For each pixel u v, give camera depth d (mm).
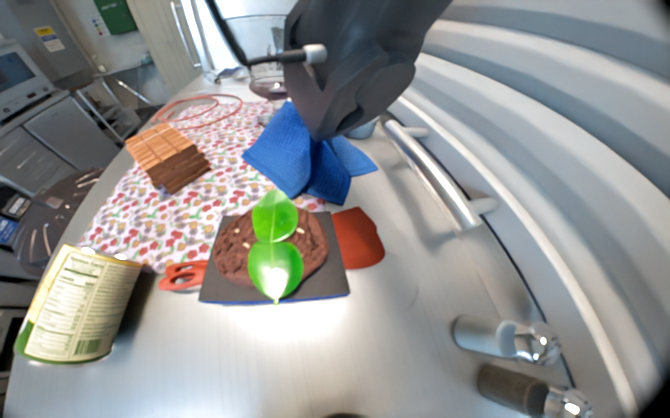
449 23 155
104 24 1113
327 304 147
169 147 195
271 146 265
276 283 108
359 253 172
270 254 123
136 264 126
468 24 135
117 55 1464
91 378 74
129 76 1745
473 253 170
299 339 126
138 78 1813
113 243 162
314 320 137
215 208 206
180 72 1649
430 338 124
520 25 89
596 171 67
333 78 82
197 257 165
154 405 74
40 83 668
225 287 120
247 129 326
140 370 90
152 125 350
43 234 289
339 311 143
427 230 202
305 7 76
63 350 54
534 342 61
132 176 235
